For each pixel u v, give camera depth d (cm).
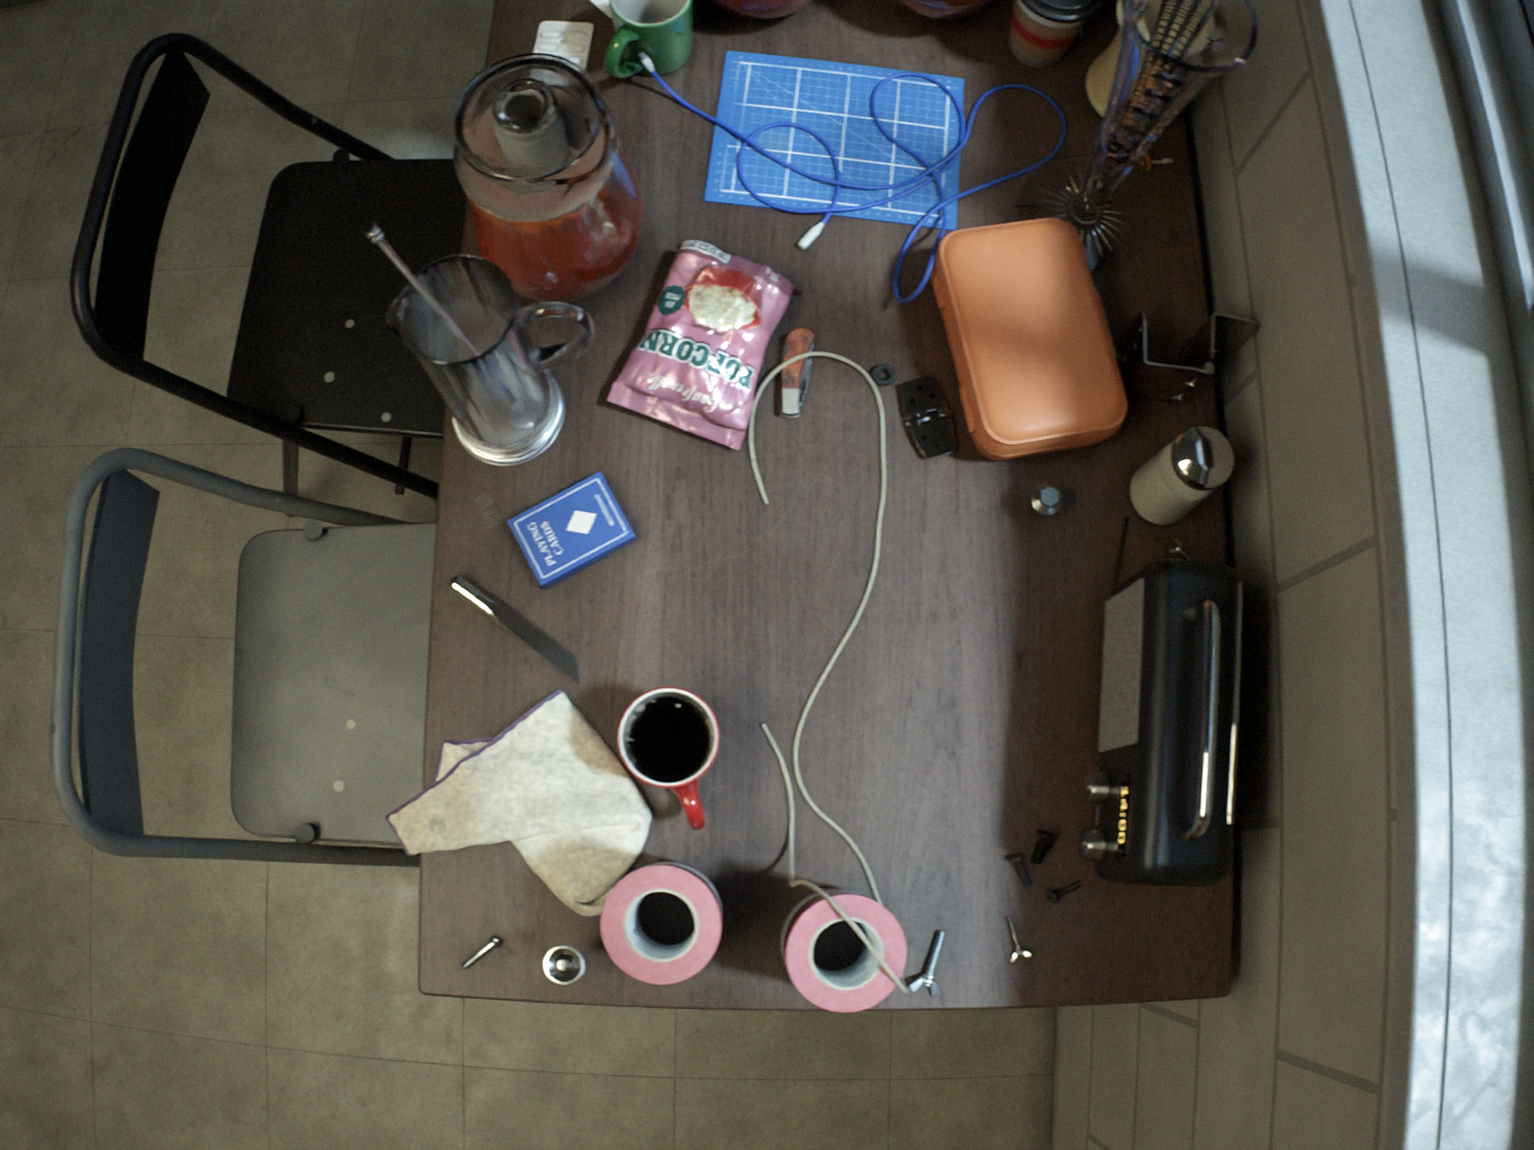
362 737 141.4
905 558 116.5
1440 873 76.2
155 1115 173.9
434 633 114.2
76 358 196.8
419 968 108.5
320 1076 176.4
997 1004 109.1
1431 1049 73.9
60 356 196.9
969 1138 177.1
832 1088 178.3
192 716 186.2
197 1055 176.2
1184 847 96.7
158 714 186.0
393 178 154.6
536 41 125.8
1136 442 119.1
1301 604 104.3
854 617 115.3
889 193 123.1
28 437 194.0
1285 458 108.1
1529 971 74.9
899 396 119.3
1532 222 83.7
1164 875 96.6
